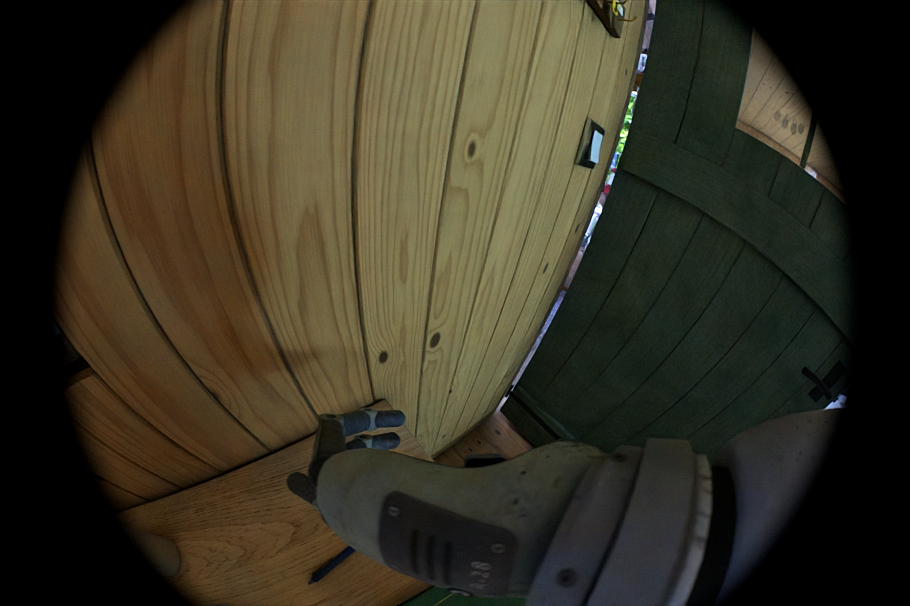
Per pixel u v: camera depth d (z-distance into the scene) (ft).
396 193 0.665
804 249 0.553
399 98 0.491
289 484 0.363
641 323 1.821
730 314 1.160
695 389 1.469
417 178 0.679
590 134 1.078
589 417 2.497
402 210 0.714
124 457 0.273
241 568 0.389
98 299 0.185
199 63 0.164
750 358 1.039
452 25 0.413
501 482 0.180
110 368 0.235
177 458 0.475
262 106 0.311
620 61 0.895
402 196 0.684
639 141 1.324
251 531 0.537
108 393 0.230
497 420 3.772
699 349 1.414
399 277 0.864
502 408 3.794
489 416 3.799
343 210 0.588
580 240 1.949
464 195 0.841
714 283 1.233
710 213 1.097
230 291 0.471
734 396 1.159
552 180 1.151
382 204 0.657
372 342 0.957
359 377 1.021
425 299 1.031
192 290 0.390
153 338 0.336
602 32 0.673
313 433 1.011
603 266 1.988
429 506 0.175
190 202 0.307
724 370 1.237
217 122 0.266
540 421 3.070
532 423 3.227
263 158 0.378
